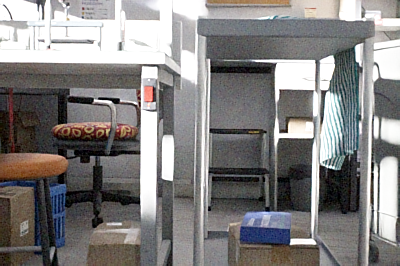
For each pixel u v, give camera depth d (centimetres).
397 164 198.5
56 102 355.0
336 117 160.6
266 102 351.5
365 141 124.1
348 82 146.1
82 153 281.0
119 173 355.9
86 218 286.2
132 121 354.2
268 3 347.3
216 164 354.0
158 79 134.0
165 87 184.8
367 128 123.9
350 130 144.2
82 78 190.9
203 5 350.0
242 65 333.5
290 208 321.7
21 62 133.6
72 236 247.9
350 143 143.7
